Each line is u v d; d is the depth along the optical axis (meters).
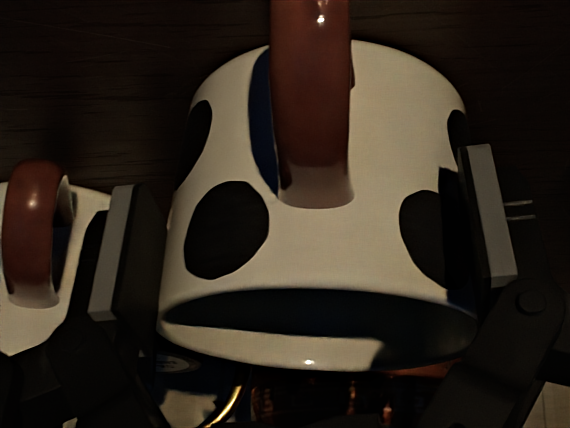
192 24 0.185
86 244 0.168
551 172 0.251
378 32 0.185
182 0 0.176
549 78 0.200
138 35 0.190
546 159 0.243
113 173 0.266
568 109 0.214
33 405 0.149
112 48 0.195
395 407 0.285
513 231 0.149
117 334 0.154
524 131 0.227
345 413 0.287
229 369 0.507
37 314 0.249
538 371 0.129
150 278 0.172
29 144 0.248
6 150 0.253
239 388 0.344
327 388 0.292
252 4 0.177
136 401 0.130
